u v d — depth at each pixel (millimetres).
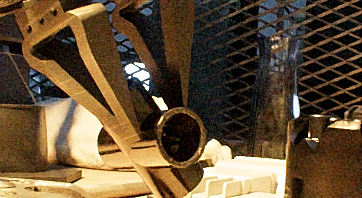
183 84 397
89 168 937
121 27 416
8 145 729
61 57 364
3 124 726
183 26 394
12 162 733
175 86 399
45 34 352
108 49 348
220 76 4063
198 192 568
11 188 300
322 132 255
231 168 662
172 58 395
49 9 342
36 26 353
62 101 1050
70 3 340
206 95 4102
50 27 346
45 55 363
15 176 701
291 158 258
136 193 682
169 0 386
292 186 255
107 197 637
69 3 340
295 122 266
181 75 395
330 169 238
